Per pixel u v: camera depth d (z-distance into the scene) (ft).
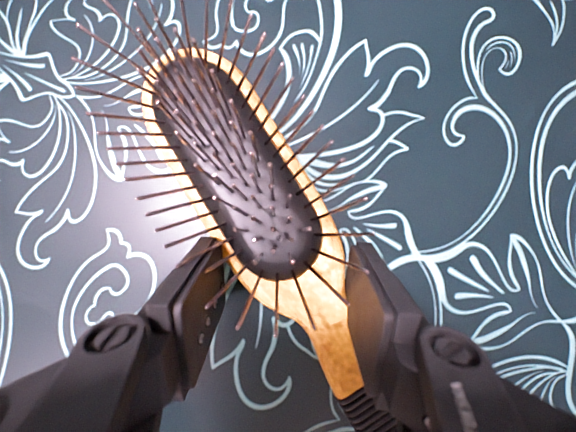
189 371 0.215
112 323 0.182
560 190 0.377
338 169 0.369
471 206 0.371
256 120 0.313
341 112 0.374
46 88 0.363
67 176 0.357
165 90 0.232
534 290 0.367
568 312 0.366
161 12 0.374
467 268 0.366
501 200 0.373
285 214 0.296
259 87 0.372
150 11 0.374
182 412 0.343
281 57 0.376
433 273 0.364
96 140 0.361
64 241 0.352
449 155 0.375
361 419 0.298
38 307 0.346
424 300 0.361
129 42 0.370
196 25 0.375
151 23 0.373
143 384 0.174
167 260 0.354
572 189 0.377
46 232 0.352
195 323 0.225
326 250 0.311
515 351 0.361
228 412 0.345
